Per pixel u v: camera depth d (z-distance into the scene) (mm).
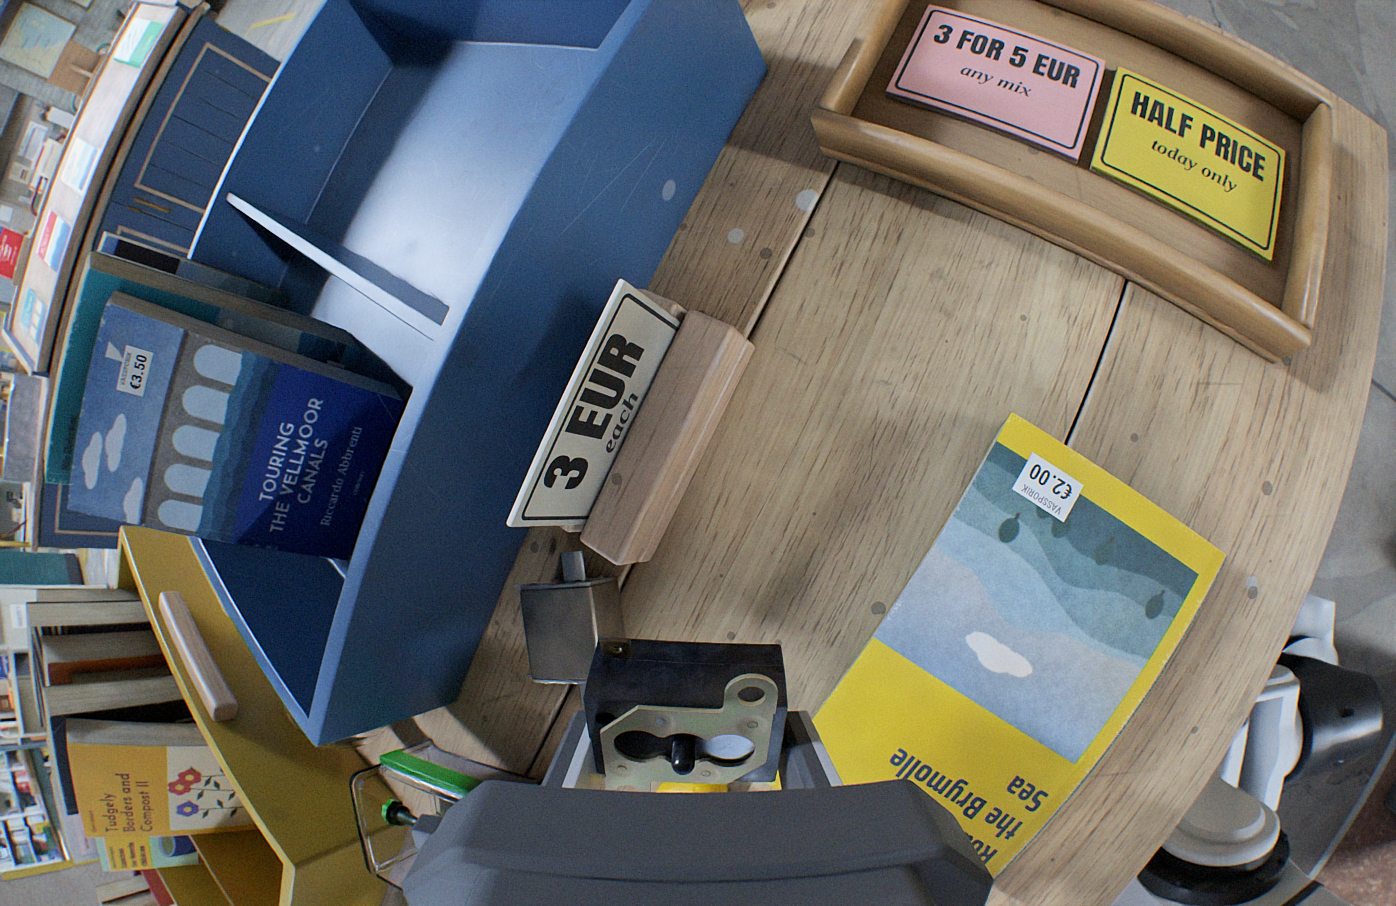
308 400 295
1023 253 242
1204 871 229
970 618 208
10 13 1773
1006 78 237
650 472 256
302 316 350
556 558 310
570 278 253
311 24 345
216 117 1184
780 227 287
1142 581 184
